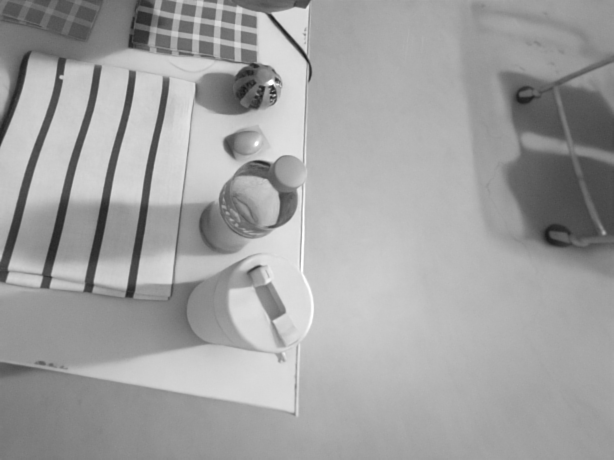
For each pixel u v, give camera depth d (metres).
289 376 0.534
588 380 1.484
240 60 0.716
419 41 1.996
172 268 0.562
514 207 1.702
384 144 1.737
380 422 1.325
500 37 2.082
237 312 0.359
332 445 1.282
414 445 1.319
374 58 1.916
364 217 1.594
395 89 1.861
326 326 1.415
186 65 0.703
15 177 0.580
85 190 0.587
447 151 1.767
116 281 0.543
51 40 0.685
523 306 1.543
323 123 1.738
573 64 2.068
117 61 0.687
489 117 1.870
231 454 1.235
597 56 2.106
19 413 1.203
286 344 0.350
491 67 1.993
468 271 1.564
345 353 1.388
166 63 0.699
